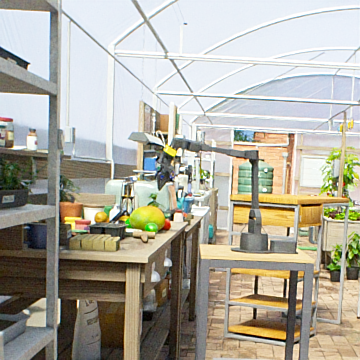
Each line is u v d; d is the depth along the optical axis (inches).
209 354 190.98
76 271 98.98
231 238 207.02
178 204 202.18
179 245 164.19
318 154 592.60
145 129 297.64
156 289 198.06
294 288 146.38
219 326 226.50
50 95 91.24
